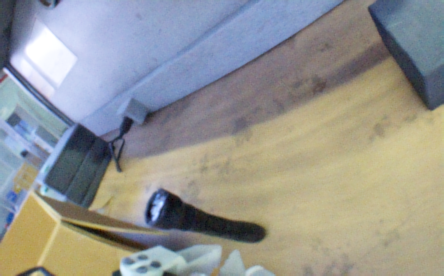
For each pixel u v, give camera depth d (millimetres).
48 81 691
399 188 115
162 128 498
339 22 354
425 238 66
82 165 451
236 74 469
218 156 307
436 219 71
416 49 141
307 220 147
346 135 200
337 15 371
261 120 314
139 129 582
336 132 212
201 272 74
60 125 4698
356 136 190
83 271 66
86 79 626
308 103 277
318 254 109
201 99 487
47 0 489
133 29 495
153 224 108
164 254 67
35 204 198
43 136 786
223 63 470
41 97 762
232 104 396
